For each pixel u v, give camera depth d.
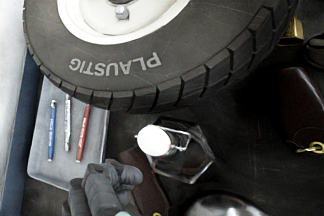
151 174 0.443
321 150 0.333
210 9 0.314
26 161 0.635
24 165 0.628
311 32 0.393
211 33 0.304
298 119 0.354
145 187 0.441
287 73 0.372
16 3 0.732
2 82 0.668
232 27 0.294
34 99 0.676
